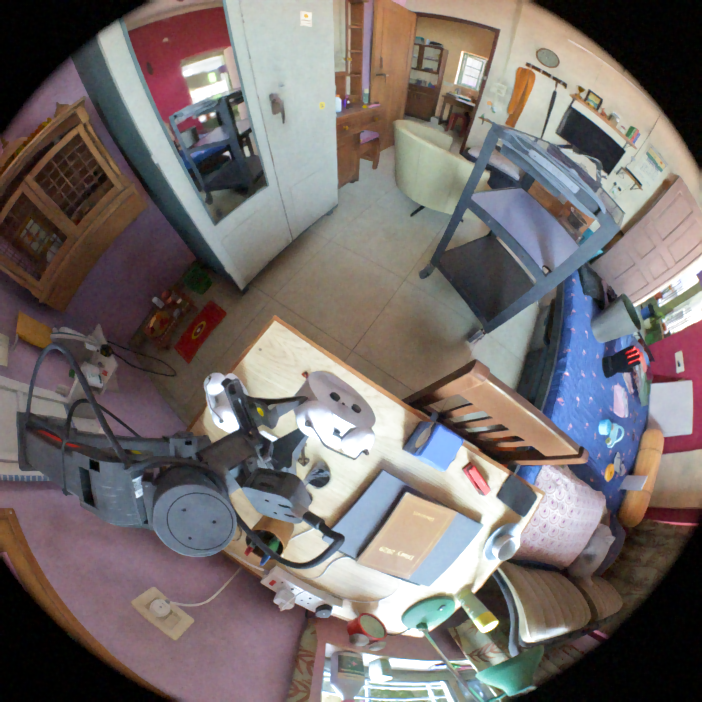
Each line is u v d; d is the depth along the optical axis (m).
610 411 0.618
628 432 0.551
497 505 0.388
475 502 0.398
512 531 0.344
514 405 0.305
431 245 1.486
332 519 0.401
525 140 0.342
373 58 0.770
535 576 0.290
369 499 0.399
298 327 1.282
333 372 0.510
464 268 1.188
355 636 0.194
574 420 0.631
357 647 0.209
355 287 1.364
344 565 0.357
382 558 0.334
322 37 0.295
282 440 0.275
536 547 0.368
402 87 1.278
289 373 0.510
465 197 0.754
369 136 1.392
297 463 0.445
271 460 0.240
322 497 0.419
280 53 0.311
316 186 1.163
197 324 1.296
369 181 1.766
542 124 0.829
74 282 0.465
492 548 0.320
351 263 1.425
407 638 0.262
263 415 0.210
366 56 0.809
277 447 0.265
